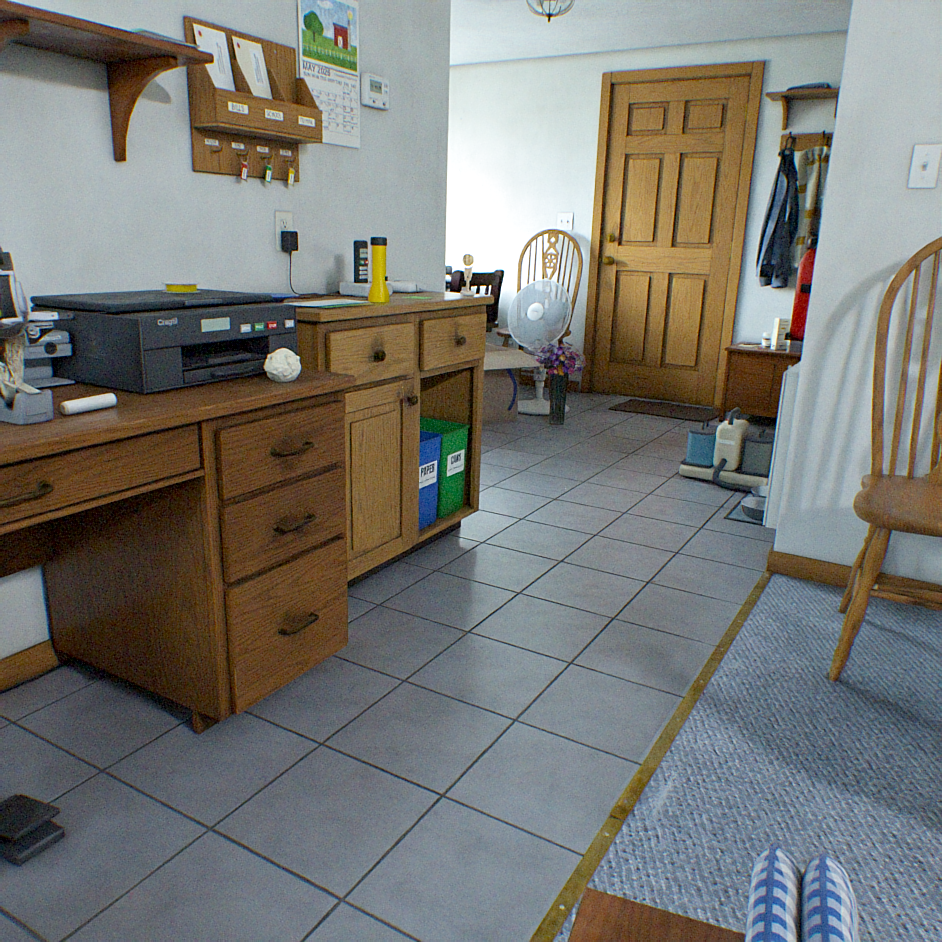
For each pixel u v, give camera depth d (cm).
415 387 249.4
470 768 167.3
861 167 232.5
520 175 569.3
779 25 447.1
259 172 230.2
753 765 170.5
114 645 183.8
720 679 203.8
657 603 245.7
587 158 542.4
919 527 188.0
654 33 473.6
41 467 125.8
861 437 248.9
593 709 189.2
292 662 183.4
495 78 562.4
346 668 203.8
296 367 174.0
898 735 182.4
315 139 234.2
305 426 173.8
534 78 548.3
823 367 249.8
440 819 152.1
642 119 519.3
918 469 242.8
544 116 550.8
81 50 173.0
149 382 155.5
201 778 161.4
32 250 179.2
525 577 261.7
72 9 177.8
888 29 221.7
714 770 168.5
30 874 136.2
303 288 255.3
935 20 216.0
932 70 218.8
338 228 264.7
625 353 560.8
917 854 146.6
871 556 198.5
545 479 368.9
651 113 515.6
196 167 211.5
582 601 245.6
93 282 193.2
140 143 197.7
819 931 67.4
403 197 291.9
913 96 222.3
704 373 535.7
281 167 237.1
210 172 215.9
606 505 335.2
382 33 267.2
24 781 158.9
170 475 147.7
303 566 181.1
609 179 538.4
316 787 159.8
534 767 167.9
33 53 172.2
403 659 209.0
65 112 180.4
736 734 181.1
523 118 558.7
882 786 164.9
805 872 76.6
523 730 180.3
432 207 308.5
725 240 509.9
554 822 152.2
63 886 133.9
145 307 160.3
